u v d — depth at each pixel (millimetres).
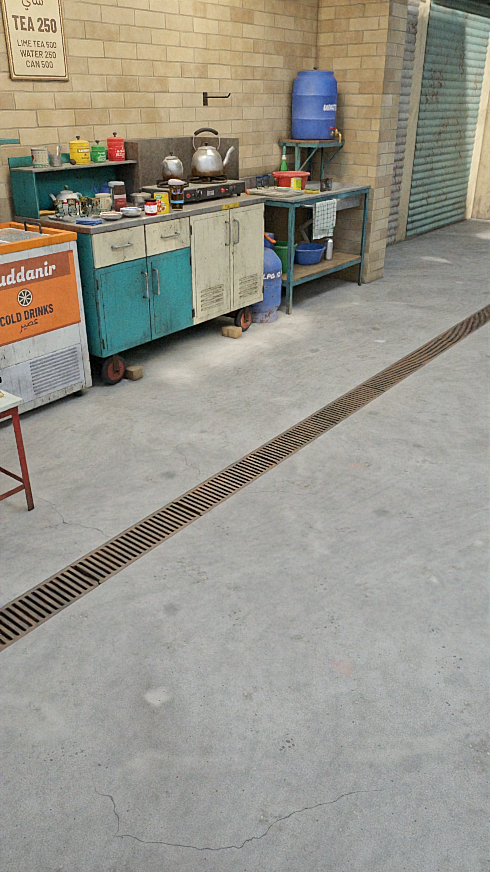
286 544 2322
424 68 6544
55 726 1645
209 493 2624
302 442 3013
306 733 1628
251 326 4545
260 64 4660
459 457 2884
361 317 4731
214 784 1505
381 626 1959
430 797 1475
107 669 1812
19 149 3401
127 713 1681
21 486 2448
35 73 3337
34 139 3452
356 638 1916
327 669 1812
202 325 4566
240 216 3964
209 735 1623
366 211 5264
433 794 1482
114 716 1673
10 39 3185
